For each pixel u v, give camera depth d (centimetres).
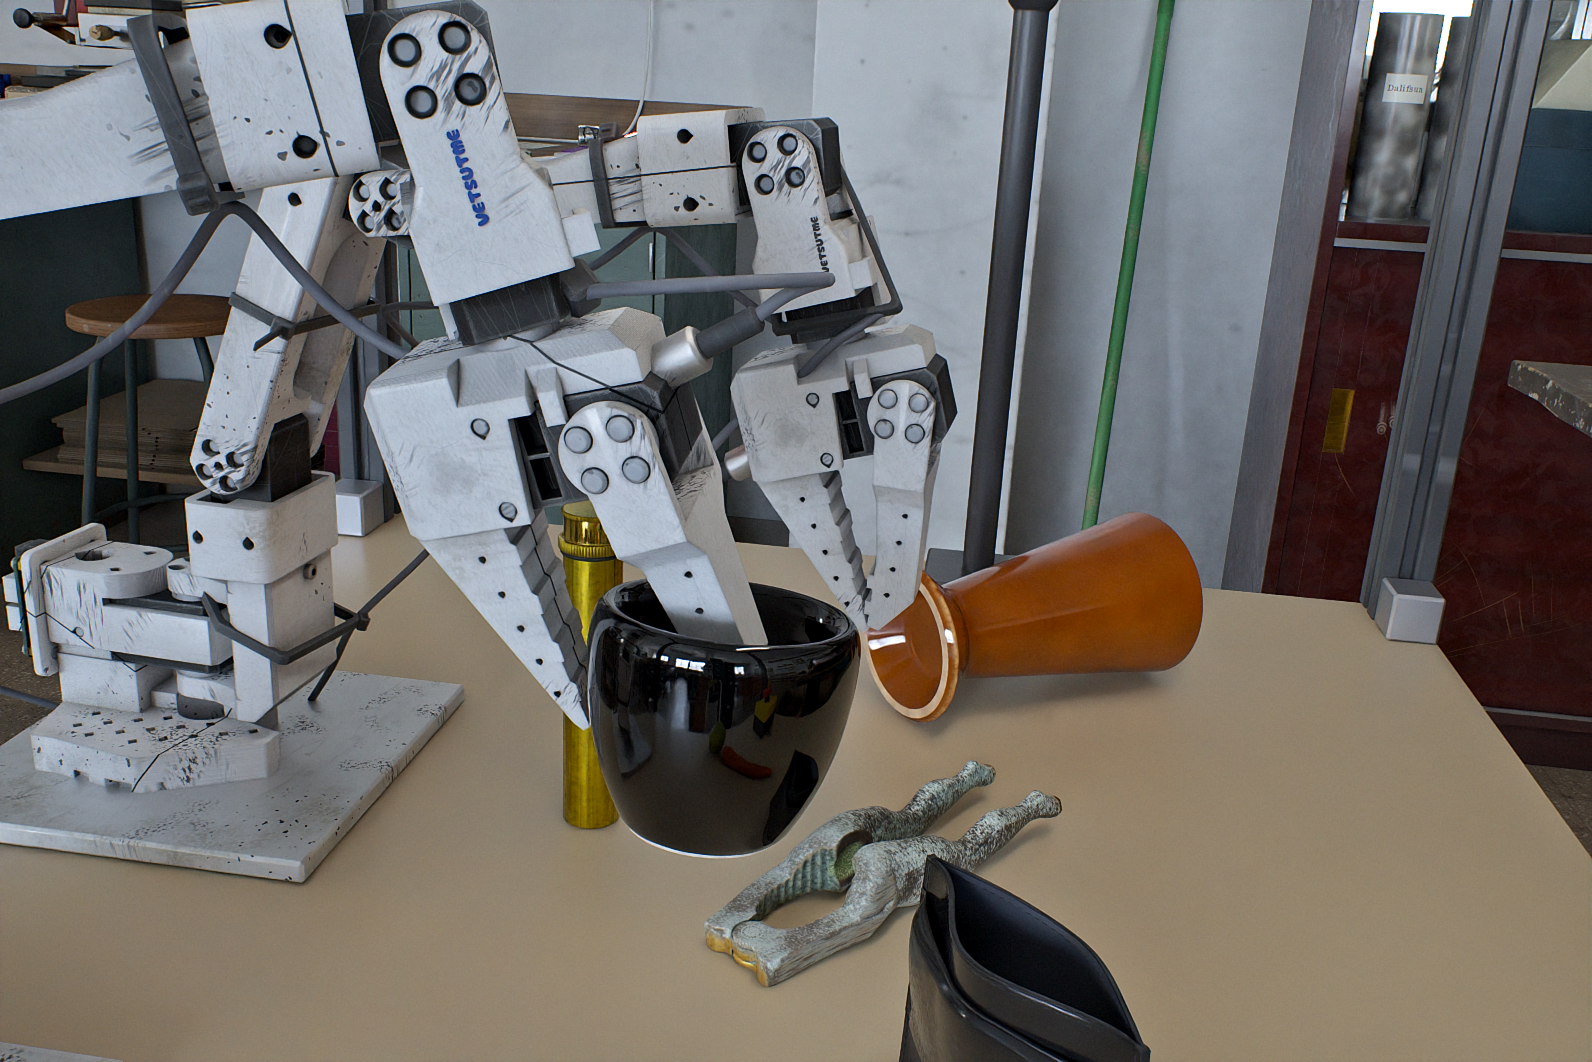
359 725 59.6
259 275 48.1
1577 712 226.6
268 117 27.1
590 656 33.0
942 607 61.1
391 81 27.6
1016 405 227.3
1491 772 62.9
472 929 47.9
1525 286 208.2
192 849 50.1
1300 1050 44.1
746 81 280.9
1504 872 54.8
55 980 44.2
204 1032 42.3
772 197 43.6
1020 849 54.6
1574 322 208.8
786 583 80.9
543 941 47.4
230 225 305.6
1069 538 68.4
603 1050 42.4
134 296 248.7
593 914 49.1
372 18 28.2
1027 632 64.2
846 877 50.7
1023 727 64.8
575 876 51.3
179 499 264.5
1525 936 50.7
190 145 26.8
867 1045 43.3
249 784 54.5
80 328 228.7
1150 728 65.3
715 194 43.8
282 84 27.0
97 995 43.6
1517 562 220.7
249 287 48.4
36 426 279.1
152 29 26.1
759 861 52.8
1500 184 72.2
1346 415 219.0
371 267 52.1
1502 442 215.5
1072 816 57.2
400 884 50.2
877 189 220.0
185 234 307.7
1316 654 74.9
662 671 31.1
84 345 291.5
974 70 212.7
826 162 44.6
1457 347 75.3
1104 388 228.8
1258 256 245.5
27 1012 42.7
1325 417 218.2
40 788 53.4
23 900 48.1
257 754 54.6
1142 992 46.5
